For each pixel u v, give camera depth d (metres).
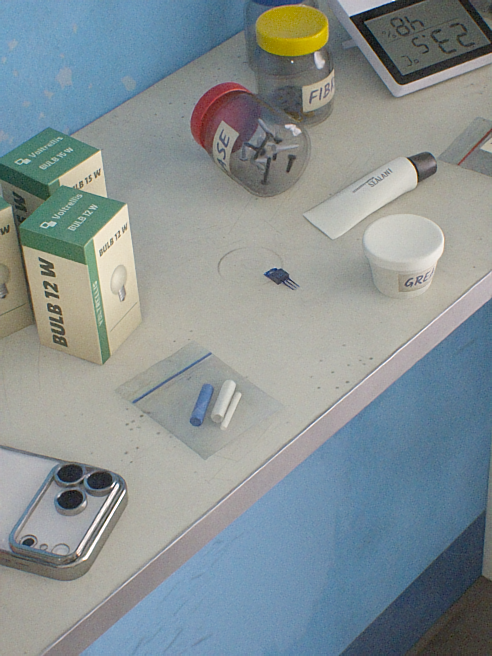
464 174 1.097
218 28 1.252
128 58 1.183
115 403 0.931
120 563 0.833
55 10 1.103
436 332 0.982
